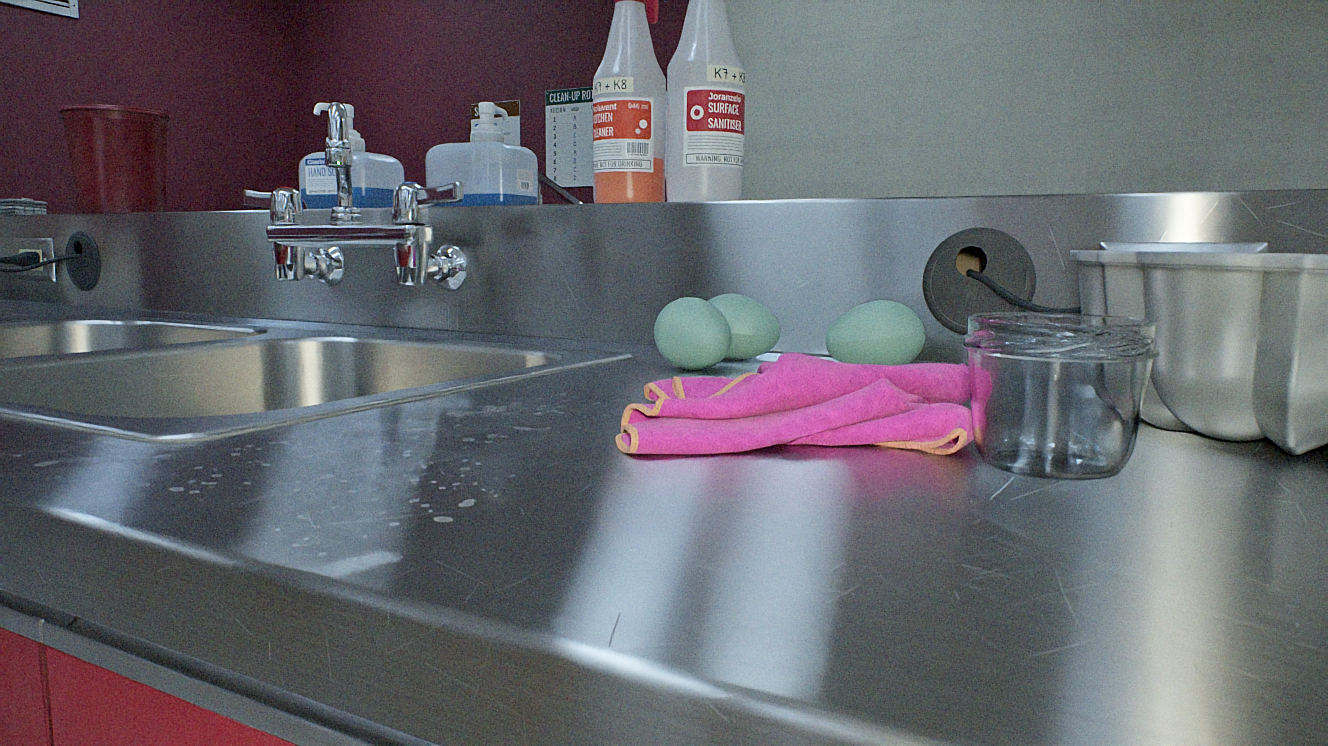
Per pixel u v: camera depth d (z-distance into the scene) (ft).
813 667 0.706
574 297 3.232
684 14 12.508
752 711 0.661
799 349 2.840
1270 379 1.359
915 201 2.616
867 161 11.514
